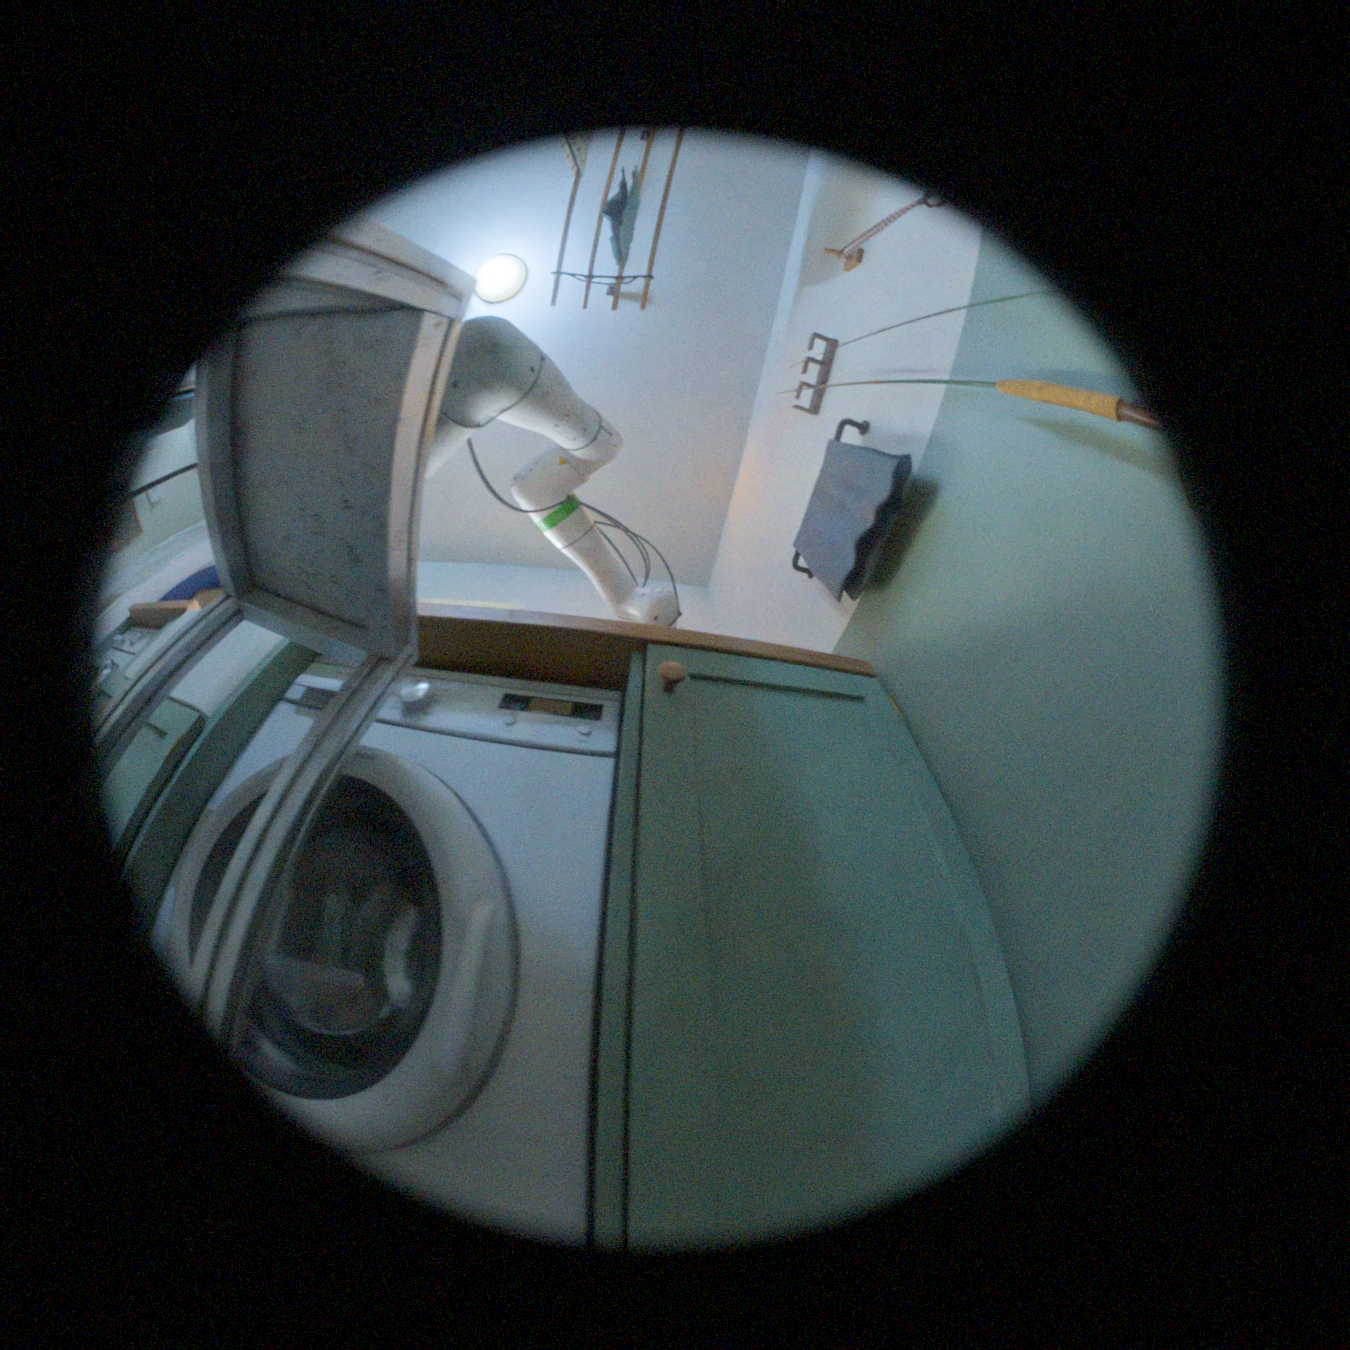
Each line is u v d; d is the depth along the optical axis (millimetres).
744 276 873
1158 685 102
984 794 304
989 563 314
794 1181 70
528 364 292
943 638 405
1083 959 108
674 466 1623
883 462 427
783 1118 114
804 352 794
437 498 1658
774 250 743
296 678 408
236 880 115
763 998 187
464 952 171
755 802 321
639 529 1880
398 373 138
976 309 185
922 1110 95
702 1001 179
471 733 410
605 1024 172
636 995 178
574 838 341
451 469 1548
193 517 1065
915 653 464
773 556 1104
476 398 292
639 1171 80
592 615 1690
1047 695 234
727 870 266
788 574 978
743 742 378
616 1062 152
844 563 566
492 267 734
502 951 221
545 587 1844
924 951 209
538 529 1859
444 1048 119
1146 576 106
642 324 1086
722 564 1816
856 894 255
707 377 1281
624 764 349
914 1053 138
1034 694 251
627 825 299
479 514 1762
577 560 840
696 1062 145
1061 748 209
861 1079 130
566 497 710
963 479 336
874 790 350
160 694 135
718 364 1229
